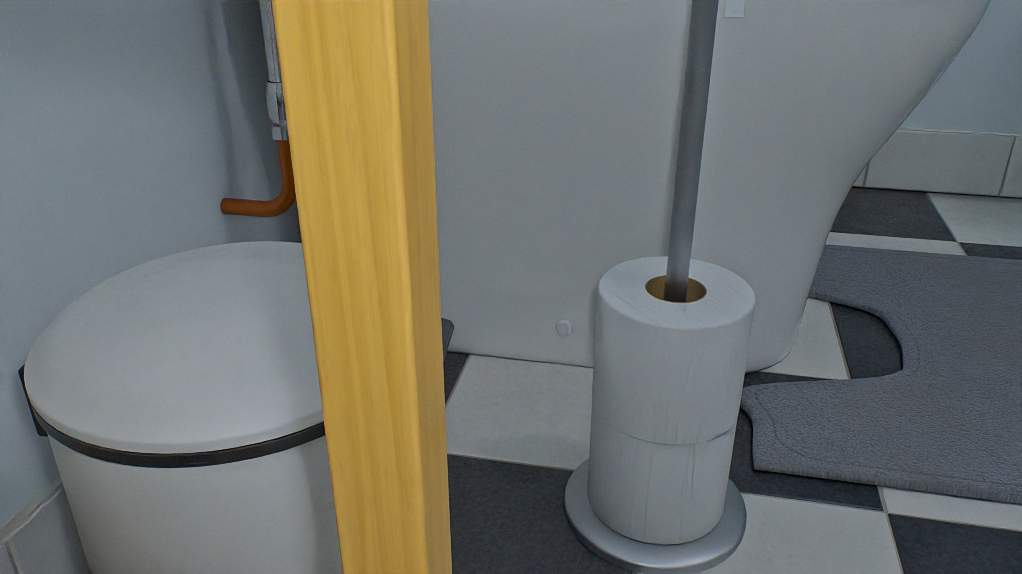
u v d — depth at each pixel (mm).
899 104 718
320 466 401
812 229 805
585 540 662
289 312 421
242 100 784
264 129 831
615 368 597
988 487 711
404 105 192
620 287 607
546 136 748
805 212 783
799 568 643
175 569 404
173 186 689
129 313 421
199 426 368
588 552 658
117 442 367
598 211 792
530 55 694
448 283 875
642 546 647
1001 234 1205
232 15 753
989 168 1313
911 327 951
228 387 378
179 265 469
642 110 710
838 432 779
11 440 540
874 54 663
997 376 862
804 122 703
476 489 724
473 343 907
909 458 745
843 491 721
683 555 639
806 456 748
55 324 432
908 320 965
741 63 665
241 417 372
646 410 593
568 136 743
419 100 202
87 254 595
